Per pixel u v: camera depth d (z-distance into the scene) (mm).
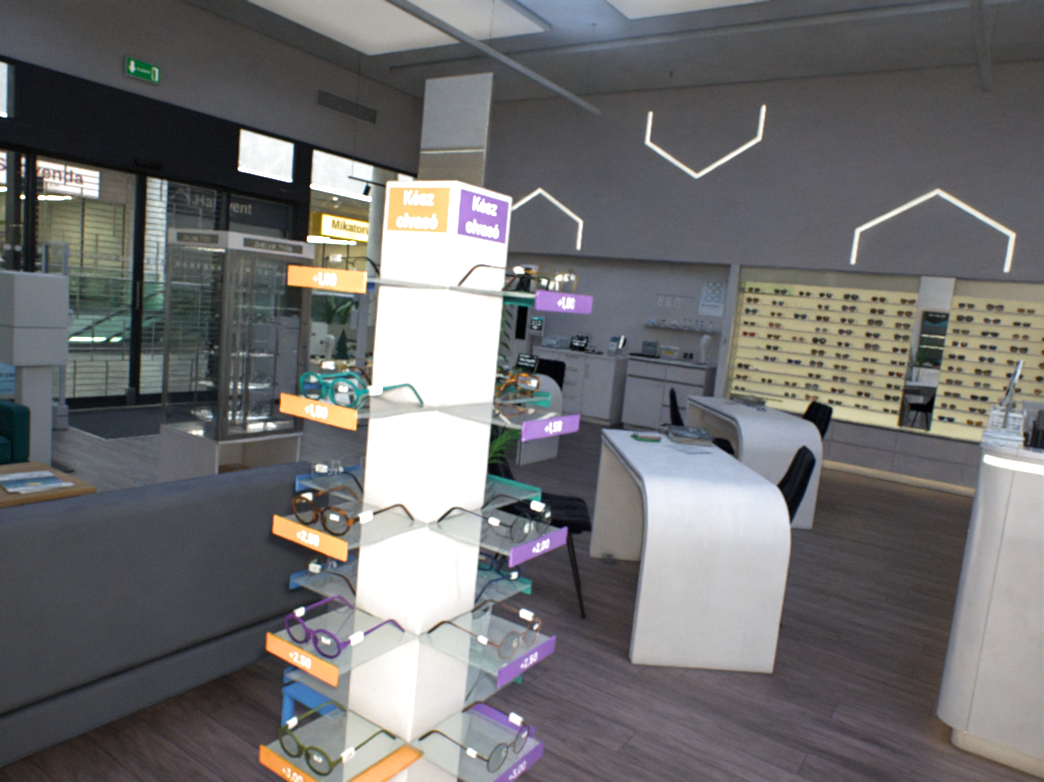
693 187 8356
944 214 7000
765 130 7885
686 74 7916
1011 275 6729
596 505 4261
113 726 2309
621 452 3664
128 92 6892
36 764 2104
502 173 9805
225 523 2260
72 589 1907
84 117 6613
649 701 2774
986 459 2583
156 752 2207
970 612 2585
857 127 7384
